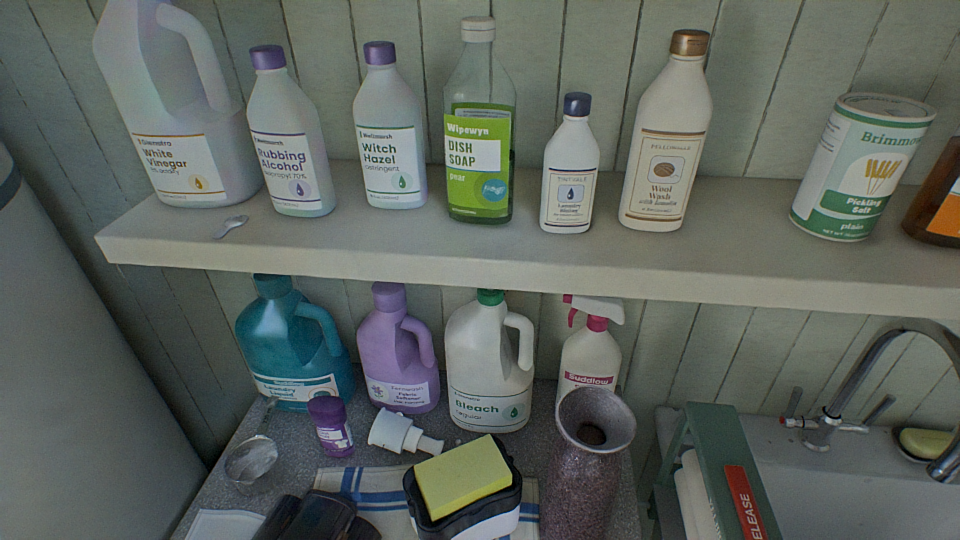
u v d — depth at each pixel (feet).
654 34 1.913
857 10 1.791
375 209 1.974
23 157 2.600
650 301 2.701
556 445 1.972
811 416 2.861
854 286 1.580
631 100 2.072
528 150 2.257
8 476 1.948
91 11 2.108
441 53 2.045
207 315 3.180
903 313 1.620
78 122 2.436
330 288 2.914
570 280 1.695
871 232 1.819
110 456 2.357
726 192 2.082
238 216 1.920
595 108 2.109
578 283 1.698
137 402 2.574
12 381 1.889
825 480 2.839
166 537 2.776
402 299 2.519
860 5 1.781
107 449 2.338
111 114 2.389
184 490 2.941
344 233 1.827
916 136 1.531
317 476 2.610
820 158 1.715
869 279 1.587
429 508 2.021
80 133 2.473
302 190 1.839
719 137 2.123
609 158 2.236
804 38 1.863
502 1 1.904
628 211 1.803
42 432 2.028
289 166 1.783
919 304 1.592
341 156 2.384
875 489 2.833
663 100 1.549
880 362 2.775
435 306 2.905
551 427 2.856
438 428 2.854
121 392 2.447
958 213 1.636
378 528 2.390
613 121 2.133
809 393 2.985
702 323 2.752
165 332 3.330
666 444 2.950
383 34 2.026
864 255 1.698
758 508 1.876
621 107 2.094
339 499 2.298
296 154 1.753
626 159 2.230
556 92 2.089
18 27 2.183
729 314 2.693
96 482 2.298
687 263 1.663
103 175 2.611
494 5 1.916
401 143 1.795
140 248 1.833
